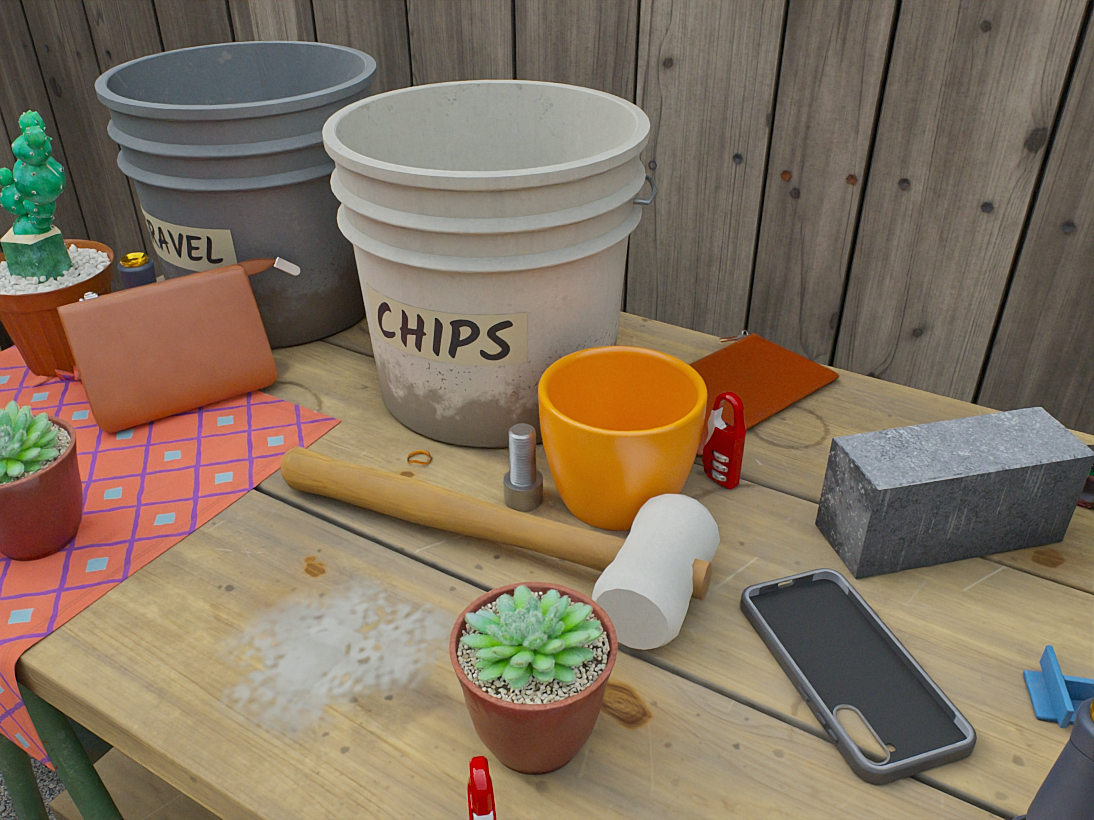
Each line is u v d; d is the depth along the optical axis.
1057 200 0.775
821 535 0.683
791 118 0.857
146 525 0.698
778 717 0.556
